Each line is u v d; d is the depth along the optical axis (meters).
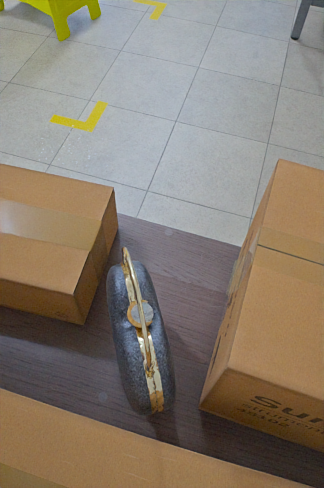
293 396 0.321
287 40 1.666
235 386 0.354
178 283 0.576
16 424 0.363
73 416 0.369
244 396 0.373
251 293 0.352
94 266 0.518
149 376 0.351
